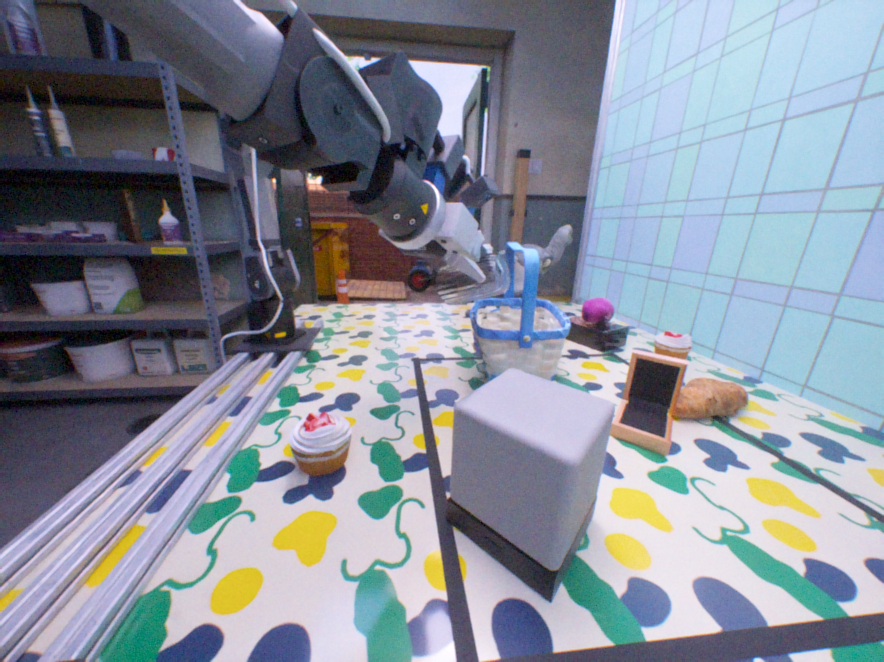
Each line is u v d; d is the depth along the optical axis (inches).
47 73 56.78
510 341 19.28
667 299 30.70
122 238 69.92
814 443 16.23
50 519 10.68
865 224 17.74
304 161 8.51
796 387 20.90
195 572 9.77
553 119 78.16
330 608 8.92
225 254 79.41
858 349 18.08
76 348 67.27
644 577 9.85
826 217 19.33
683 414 17.60
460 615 8.80
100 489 11.99
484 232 91.84
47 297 64.42
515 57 73.54
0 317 64.87
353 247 221.66
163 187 73.85
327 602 9.06
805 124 20.25
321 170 9.96
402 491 12.88
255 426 16.67
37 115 57.15
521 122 77.63
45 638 8.18
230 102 6.92
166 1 5.45
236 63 6.42
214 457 13.62
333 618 8.69
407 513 11.90
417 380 22.08
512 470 9.02
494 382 11.54
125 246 60.83
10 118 67.32
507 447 8.98
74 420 65.77
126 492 11.63
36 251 59.54
